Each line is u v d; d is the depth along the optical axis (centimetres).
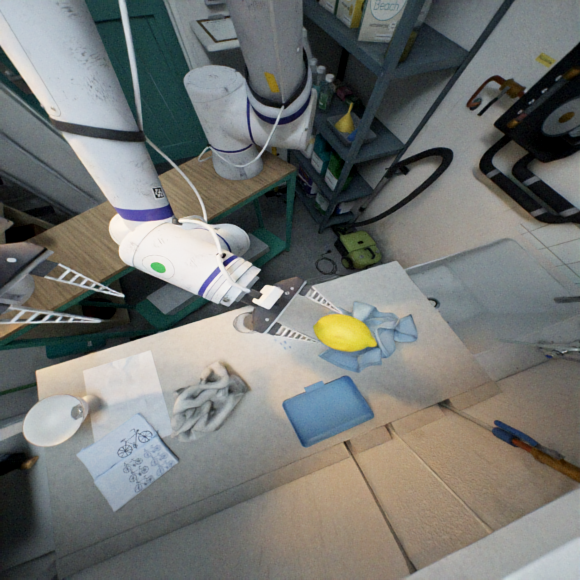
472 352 62.8
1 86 81.5
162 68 93.9
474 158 76.5
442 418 51.5
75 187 116.5
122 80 93.6
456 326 90.5
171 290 128.6
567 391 47.3
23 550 48.1
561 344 57.5
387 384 53.9
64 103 19.5
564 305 70.7
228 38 73.2
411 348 57.2
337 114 105.0
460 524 29.5
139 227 22.4
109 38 80.8
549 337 63.0
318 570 29.5
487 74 63.2
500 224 79.1
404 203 93.9
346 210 159.5
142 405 51.5
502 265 82.0
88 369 54.3
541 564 11.0
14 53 16.9
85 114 20.4
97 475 45.8
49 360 117.3
